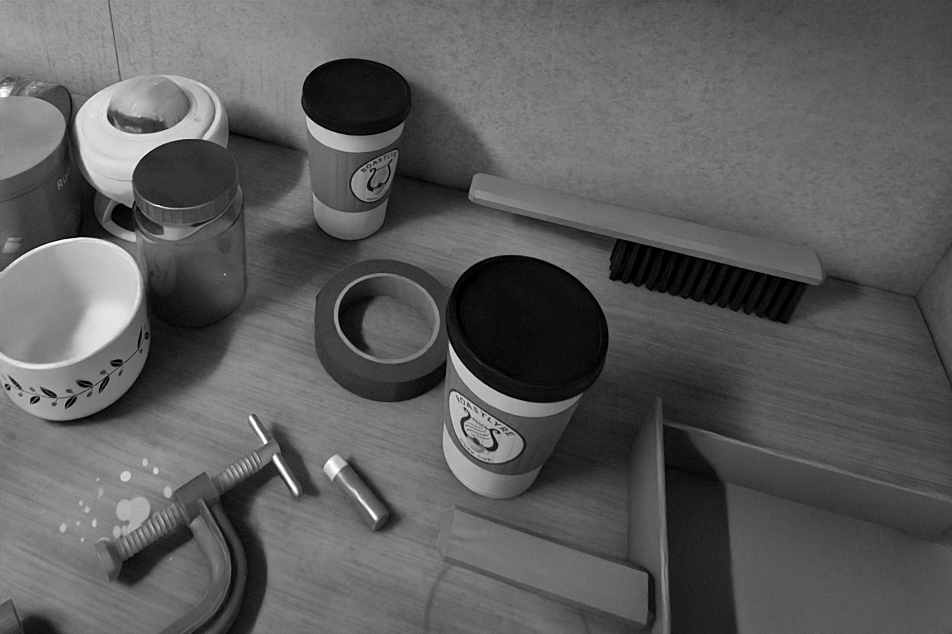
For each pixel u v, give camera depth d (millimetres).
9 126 594
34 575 407
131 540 406
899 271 596
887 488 416
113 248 528
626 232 577
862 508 431
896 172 556
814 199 590
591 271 619
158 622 389
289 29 683
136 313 480
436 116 676
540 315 412
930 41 501
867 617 389
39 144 576
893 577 407
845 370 537
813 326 572
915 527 424
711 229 577
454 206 684
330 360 518
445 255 631
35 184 564
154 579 408
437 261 625
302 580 411
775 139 576
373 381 500
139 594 401
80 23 770
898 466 472
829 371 536
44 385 450
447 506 449
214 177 521
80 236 636
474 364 385
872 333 566
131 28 749
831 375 533
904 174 554
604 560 370
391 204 684
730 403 513
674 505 445
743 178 603
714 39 554
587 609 358
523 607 401
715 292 582
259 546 426
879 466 472
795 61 541
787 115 563
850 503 432
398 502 451
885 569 411
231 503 447
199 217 500
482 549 374
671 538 428
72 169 618
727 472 453
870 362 543
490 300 420
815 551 421
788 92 554
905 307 589
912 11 496
